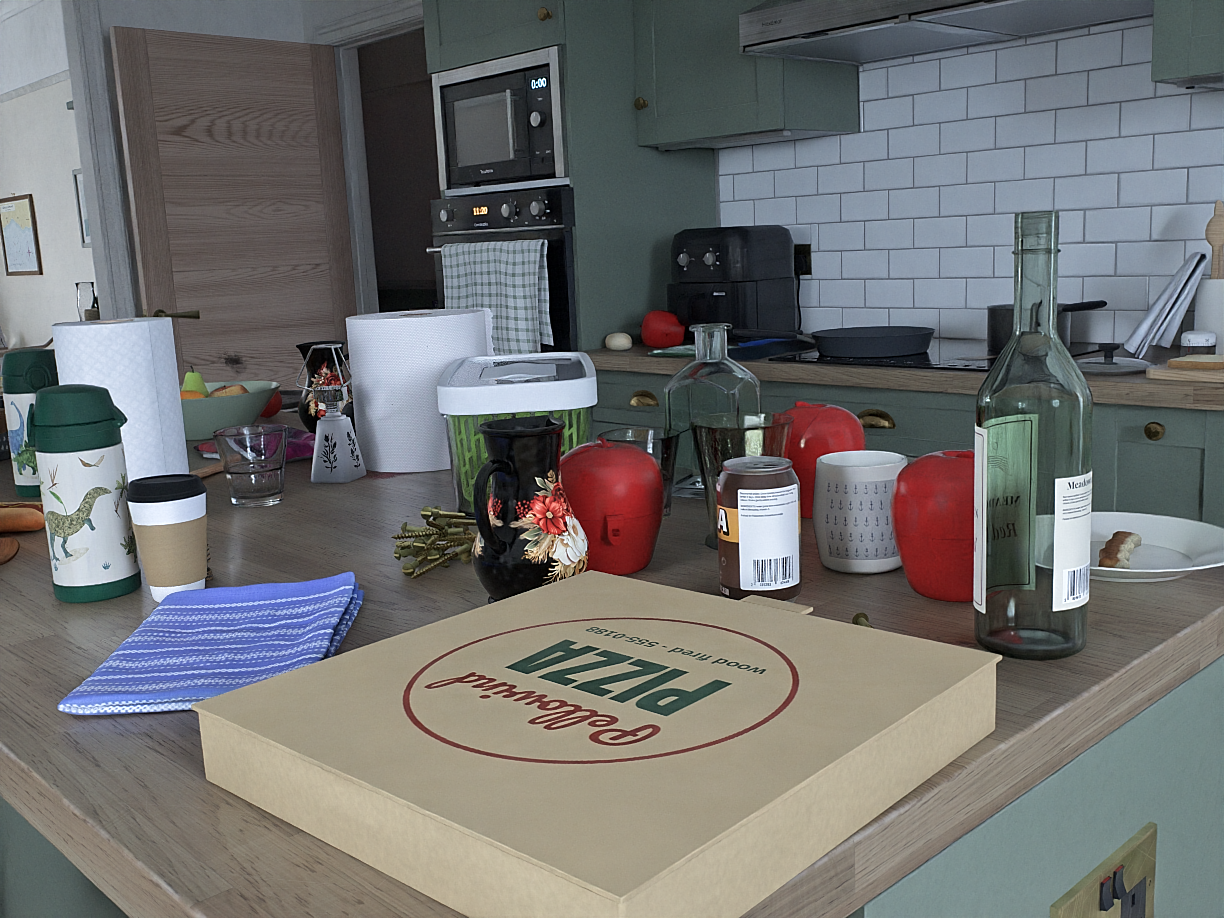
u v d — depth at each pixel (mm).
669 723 620
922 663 687
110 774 701
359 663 733
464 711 649
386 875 573
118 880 621
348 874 575
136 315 4699
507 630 782
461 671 711
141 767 709
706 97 3113
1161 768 848
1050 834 735
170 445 1333
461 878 531
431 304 8475
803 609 795
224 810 648
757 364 2733
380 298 8937
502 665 717
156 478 1060
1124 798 808
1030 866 721
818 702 638
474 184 3579
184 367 4591
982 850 677
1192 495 2116
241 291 4727
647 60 3231
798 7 2675
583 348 3247
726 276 3092
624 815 524
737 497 922
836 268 3292
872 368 2515
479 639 767
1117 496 2216
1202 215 2582
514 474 954
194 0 4749
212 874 582
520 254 3206
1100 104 2703
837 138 3222
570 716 635
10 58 7643
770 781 549
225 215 4650
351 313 5095
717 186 3564
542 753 591
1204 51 2221
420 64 8117
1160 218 2646
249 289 4751
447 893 540
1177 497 2136
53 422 1029
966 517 906
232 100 4625
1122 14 2546
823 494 1029
